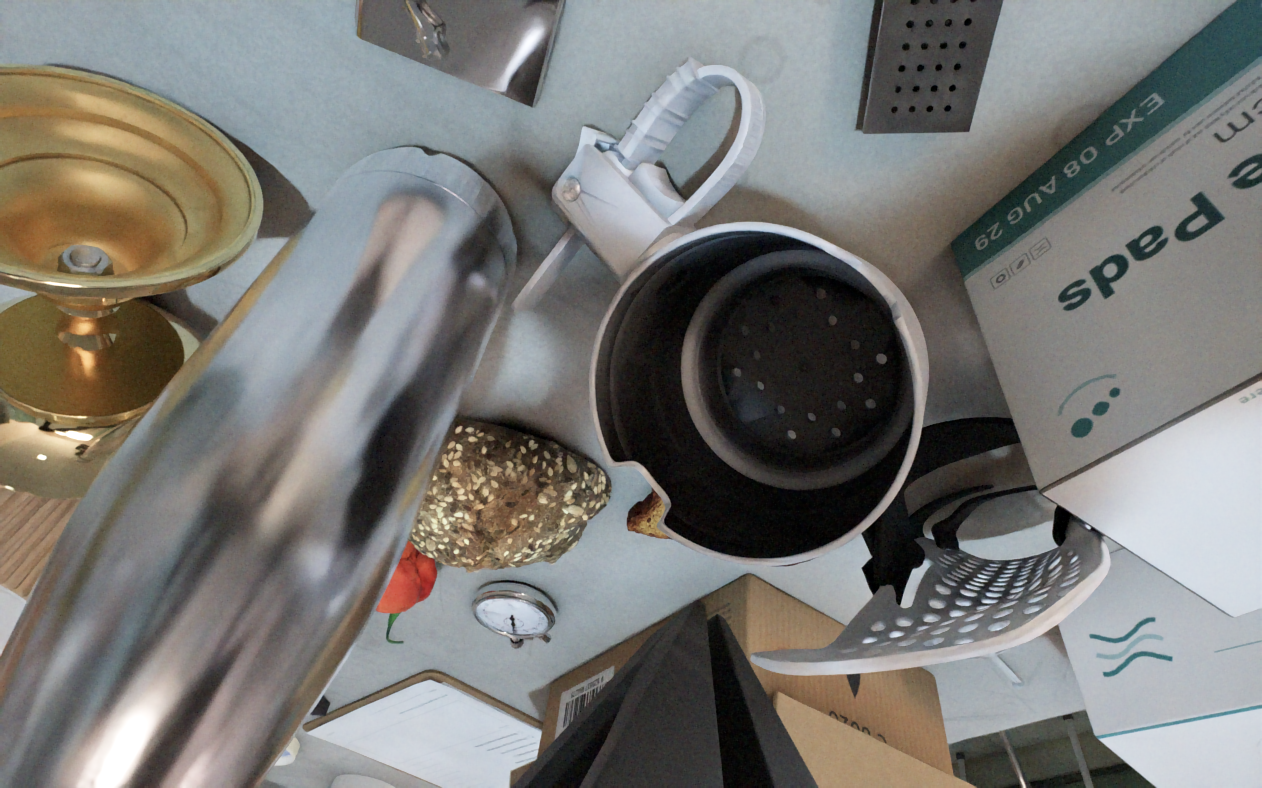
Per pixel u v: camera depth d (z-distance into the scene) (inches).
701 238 7.97
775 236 8.10
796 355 10.80
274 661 5.55
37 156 9.43
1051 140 9.11
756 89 8.59
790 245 9.27
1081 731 83.59
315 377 6.67
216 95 10.00
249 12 9.17
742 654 3.92
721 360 11.34
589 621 18.93
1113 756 80.24
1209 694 12.05
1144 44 8.25
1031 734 85.59
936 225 10.08
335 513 6.19
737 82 8.23
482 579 18.10
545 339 12.37
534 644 20.19
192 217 9.94
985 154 9.32
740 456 10.71
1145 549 7.47
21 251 9.31
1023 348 8.12
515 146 10.00
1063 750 84.47
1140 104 8.33
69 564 5.38
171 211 10.01
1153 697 12.60
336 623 6.11
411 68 9.42
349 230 8.21
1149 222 7.46
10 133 9.22
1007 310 8.62
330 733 26.48
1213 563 7.49
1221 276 6.51
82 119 9.72
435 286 8.28
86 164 9.78
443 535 14.05
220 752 5.18
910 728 16.93
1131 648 13.28
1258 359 5.88
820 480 10.19
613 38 8.88
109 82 9.78
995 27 7.91
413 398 7.40
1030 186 9.30
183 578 5.31
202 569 5.39
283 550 5.76
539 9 8.49
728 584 16.82
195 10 9.24
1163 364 6.58
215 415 6.14
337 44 9.32
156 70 9.85
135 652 5.00
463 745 25.86
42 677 4.88
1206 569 7.57
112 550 5.35
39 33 9.69
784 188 9.97
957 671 18.47
